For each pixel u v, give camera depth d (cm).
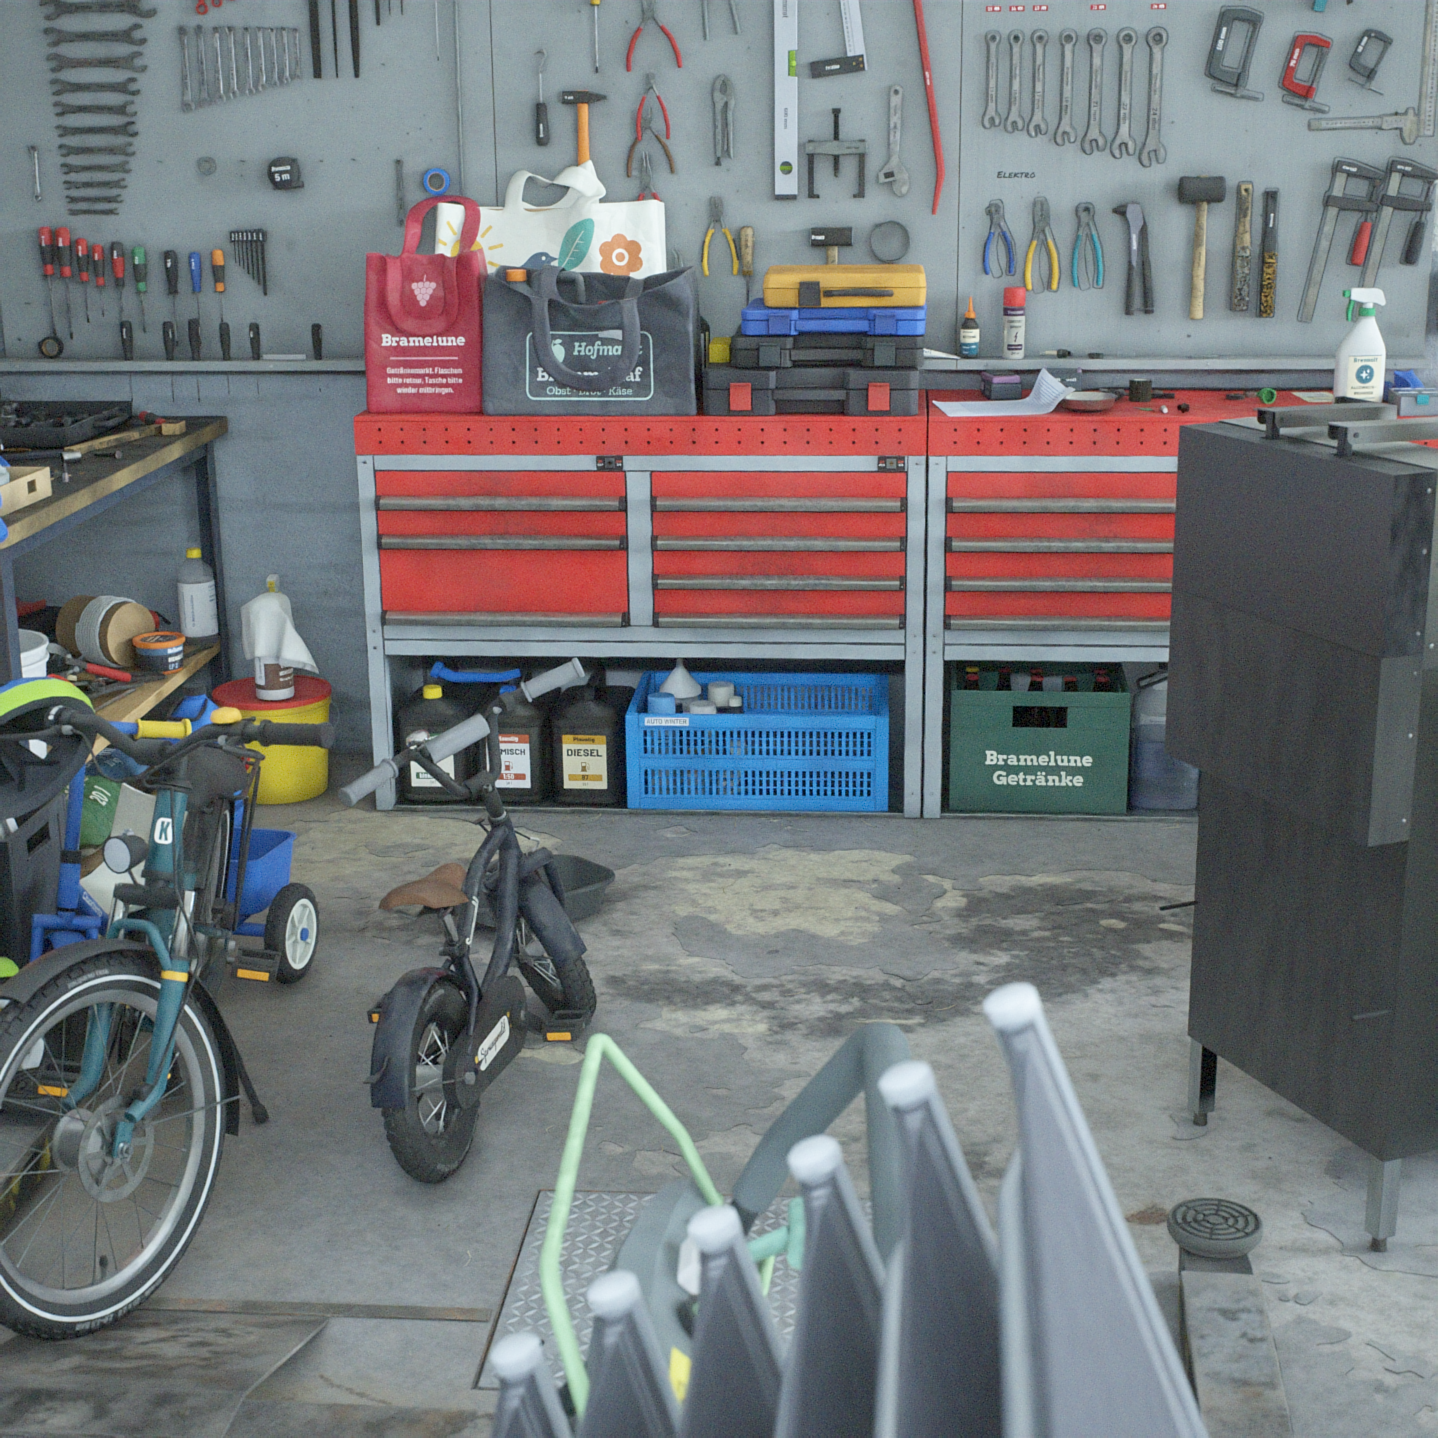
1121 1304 91.8
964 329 515.5
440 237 514.5
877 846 493.3
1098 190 509.9
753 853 489.9
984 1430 86.0
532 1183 344.9
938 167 509.5
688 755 512.8
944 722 549.3
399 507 498.3
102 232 531.7
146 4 516.2
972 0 500.8
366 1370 295.5
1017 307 512.2
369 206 524.7
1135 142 506.3
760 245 519.7
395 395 500.1
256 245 528.2
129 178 527.6
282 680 520.2
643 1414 97.4
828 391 486.0
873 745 508.9
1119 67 502.1
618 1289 98.6
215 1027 316.8
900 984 419.0
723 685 540.5
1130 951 433.2
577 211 508.1
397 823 513.0
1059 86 504.3
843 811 513.2
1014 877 473.9
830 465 490.3
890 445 488.0
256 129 522.0
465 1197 340.9
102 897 399.4
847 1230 95.6
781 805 513.9
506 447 495.2
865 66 505.9
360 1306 310.2
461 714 519.9
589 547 497.2
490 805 375.8
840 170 513.5
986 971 424.4
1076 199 510.8
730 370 488.2
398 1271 320.0
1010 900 460.7
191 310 535.1
